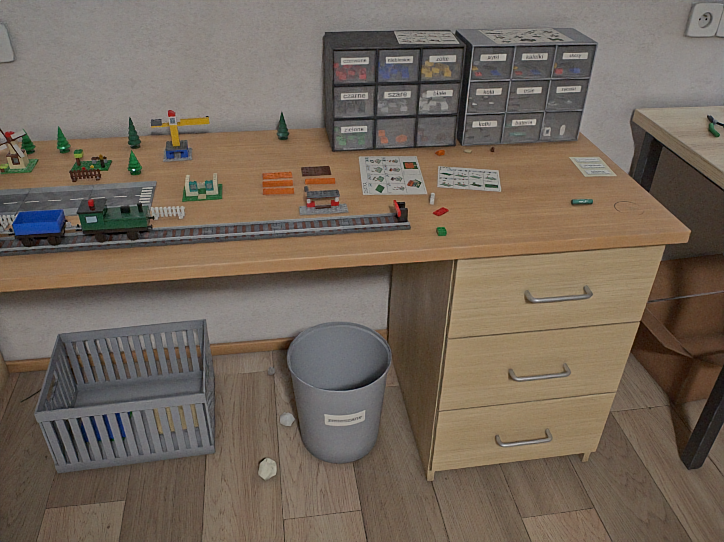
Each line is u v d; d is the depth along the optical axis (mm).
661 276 2021
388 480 1630
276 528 1510
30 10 1390
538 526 1526
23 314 1827
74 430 1552
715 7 1612
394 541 1488
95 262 1104
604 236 1208
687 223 2017
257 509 1552
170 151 1441
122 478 1617
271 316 1969
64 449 1681
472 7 1536
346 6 1490
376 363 1696
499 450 1570
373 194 1329
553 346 1393
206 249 1145
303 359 1689
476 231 1214
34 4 1384
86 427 1554
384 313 2032
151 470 1640
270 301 1936
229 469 1648
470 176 1407
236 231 1185
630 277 1315
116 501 1561
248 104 1586
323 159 1468
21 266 1090
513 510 1562
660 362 1910
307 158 1471
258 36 1498
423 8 1520
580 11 1581
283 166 1434
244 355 2009
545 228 1228
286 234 1180
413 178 1394
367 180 1382
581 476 1649
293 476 1634
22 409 1803
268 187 1348
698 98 1770
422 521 1533
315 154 1490
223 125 1606
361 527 1517
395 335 1913
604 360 1445
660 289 1999
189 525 1511
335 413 1540
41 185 1339
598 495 1601
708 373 1816
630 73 1696
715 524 1535
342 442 1612
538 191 1356
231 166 1429
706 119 1678
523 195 1339
